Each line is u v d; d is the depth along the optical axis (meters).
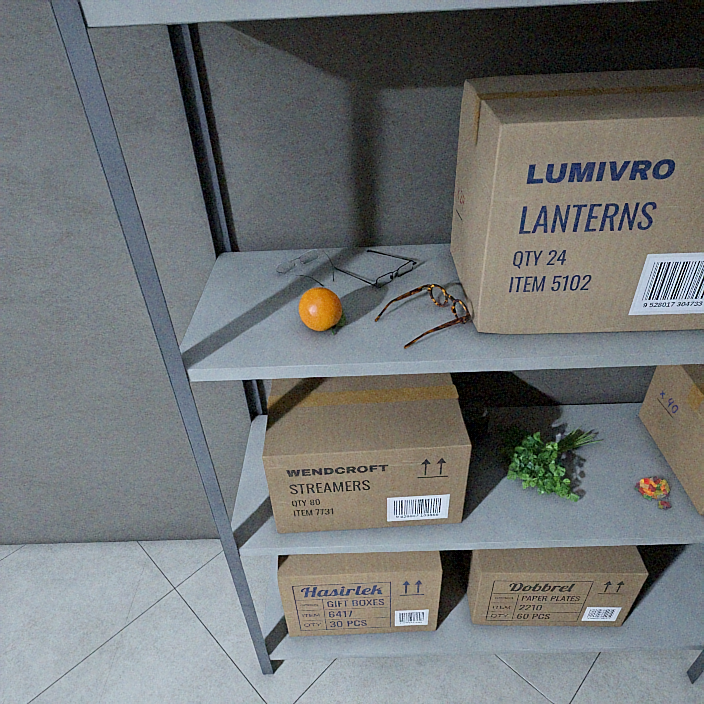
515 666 1.700
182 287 1.435
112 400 1.677
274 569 1.870
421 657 1.733
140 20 0.646
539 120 0.794
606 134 0.793
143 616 1.879
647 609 1.706
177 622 1.857
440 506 1.291
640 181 0.834
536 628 1.673
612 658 1.706
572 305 0.971
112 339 1.537
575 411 1.637
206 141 1.188
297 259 1.298
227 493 1.950
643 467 1.454
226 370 0.971
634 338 0.989
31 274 1.410
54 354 1.568
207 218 1.261
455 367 0.969
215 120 1.183
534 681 1.663
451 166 1.246
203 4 0.637
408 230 1.340
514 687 1.652
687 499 1.367
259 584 1.956
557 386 1.650
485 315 0.988
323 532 1.334
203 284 1.430
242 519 1.374
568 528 1.314
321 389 1.339
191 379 0.983
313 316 0.996
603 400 1.685
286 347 1.011
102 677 1.724
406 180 1.265
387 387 1.335
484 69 1.125
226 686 1.688
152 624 1.855
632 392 1.666
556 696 1.628
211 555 2.059
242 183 1.268
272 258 1.308
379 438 1.198
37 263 1.391
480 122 0.924
